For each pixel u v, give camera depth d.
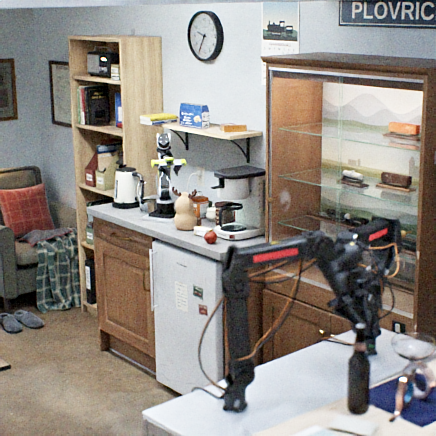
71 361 5.292
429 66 3.465
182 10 5.169
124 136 5.330
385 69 3.564
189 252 4.514
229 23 4.861
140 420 4.553
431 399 2.392
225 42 4.914
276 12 4.551
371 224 2.744
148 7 5.427
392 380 2.511
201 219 4.883
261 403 2.488
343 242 2.613
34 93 6.701
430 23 3.825
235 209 4.463
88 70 5.633
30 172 6.513
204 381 4.553
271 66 4.107
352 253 2.404
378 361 2.759
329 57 3.987
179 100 5.332
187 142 5.329
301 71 3.964
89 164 5.826
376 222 2.770
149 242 4.802
